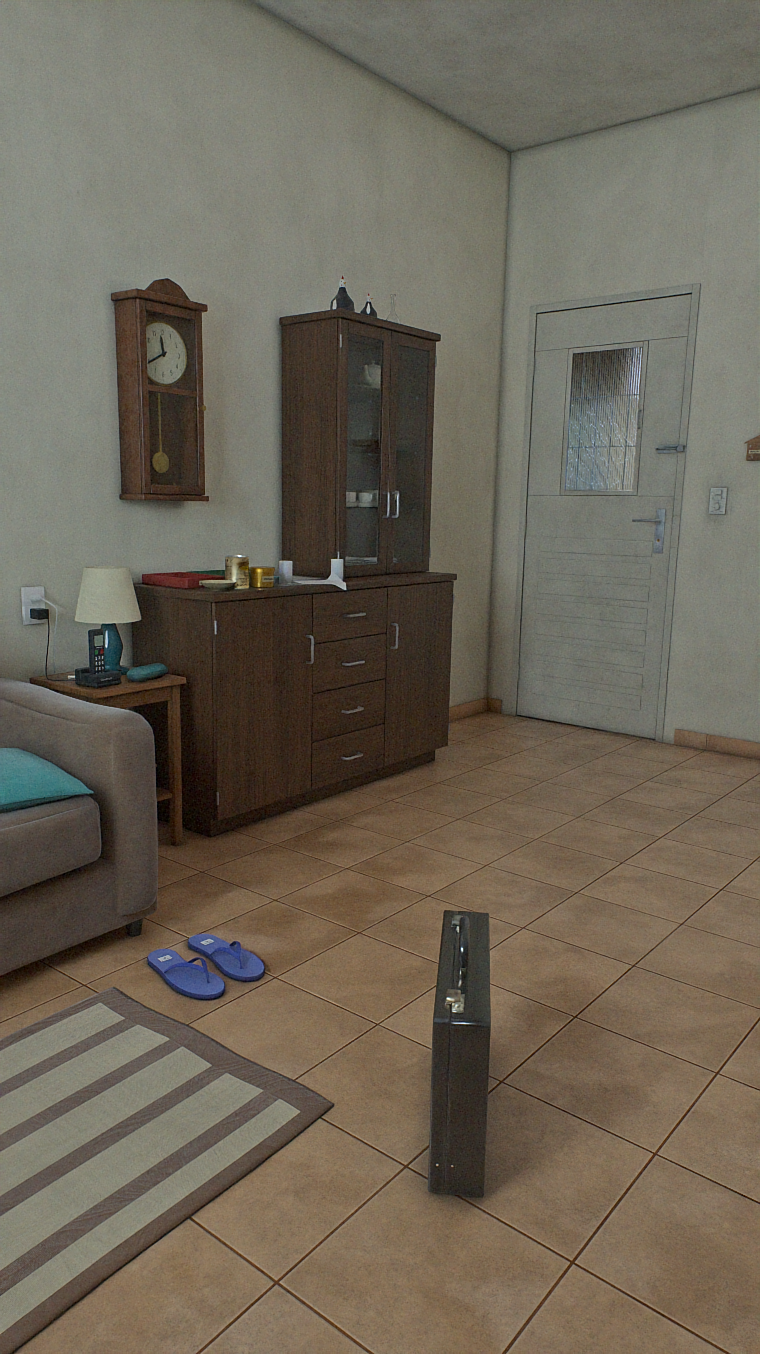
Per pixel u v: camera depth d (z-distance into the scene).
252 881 2.886
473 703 5.200
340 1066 1.956
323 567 3.740
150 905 2.479
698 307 4.317
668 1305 1.402
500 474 5.073
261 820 3.435
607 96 4.138
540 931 2.588
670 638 4.601
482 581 5.123
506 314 4.927
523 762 4.275
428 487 4.087
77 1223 1.523
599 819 3.520
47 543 3.059
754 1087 1.922
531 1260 1.475
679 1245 1.513
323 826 3.384
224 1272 1.441
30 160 2.859
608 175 4.501
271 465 3.785
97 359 3.115
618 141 4.452
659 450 4.512
